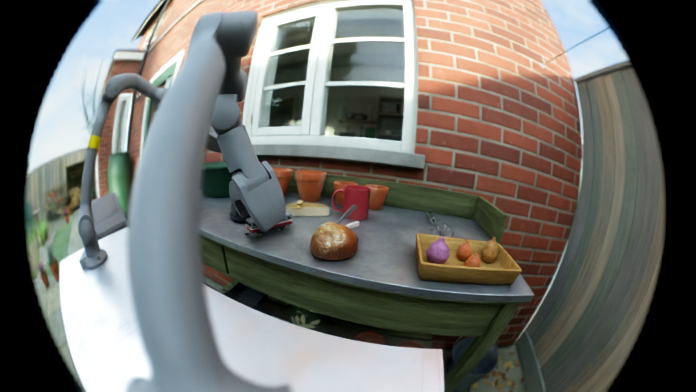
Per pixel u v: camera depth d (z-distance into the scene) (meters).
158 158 0.066
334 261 0.413
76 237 0.868
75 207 1.608
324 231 0.417
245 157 0.361
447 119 0.733
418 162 0.769
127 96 1.510
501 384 0.561
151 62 1.292
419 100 0.748
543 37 0.359
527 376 0.492
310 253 0.436
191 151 0.084
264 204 0.387
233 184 0.362
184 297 0.059
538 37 0.382
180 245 0.067
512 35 0.467
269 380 0.163
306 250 0.447
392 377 0.182
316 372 0.187
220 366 0.059
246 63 0.919
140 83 0.256
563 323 0.445
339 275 0.372
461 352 0.813
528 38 0.424
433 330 0.377
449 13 0.556
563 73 0.392
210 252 0.526
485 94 0.645
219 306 0.265
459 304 0.347
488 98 0.645
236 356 0.184
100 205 0.599
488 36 0.533
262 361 0.189
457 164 0.767
